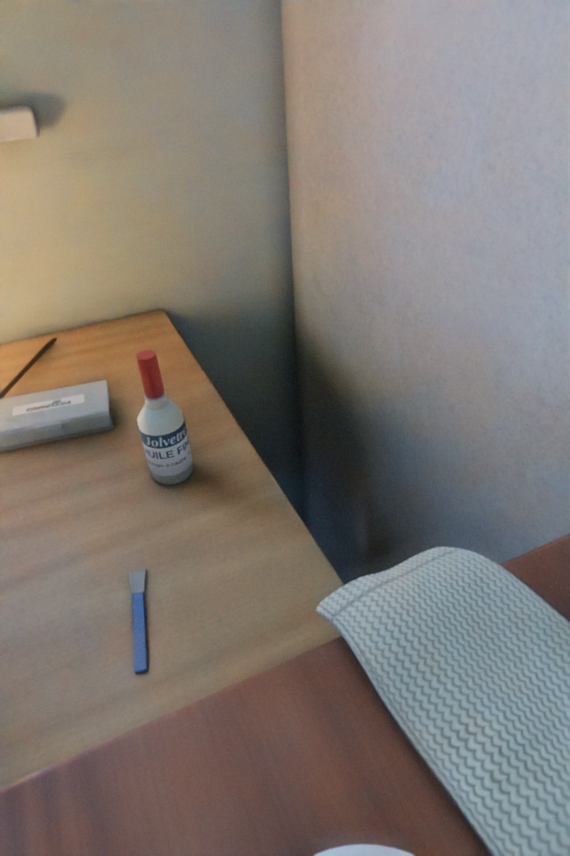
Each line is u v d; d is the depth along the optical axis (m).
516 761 0.183
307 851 0.173
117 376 0.636
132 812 0.184
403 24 0.473
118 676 0.340
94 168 0.665
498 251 0.446
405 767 0.191
